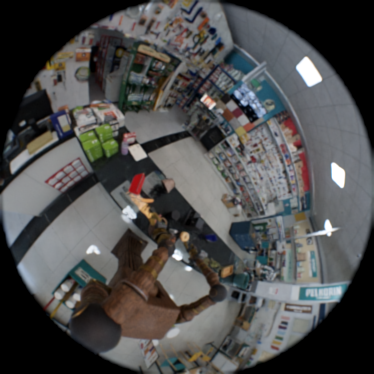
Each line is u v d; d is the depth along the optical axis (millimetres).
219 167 3526
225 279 1064
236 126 3095
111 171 701
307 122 1239
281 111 2081
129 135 765
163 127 2769
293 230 3512
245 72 1883
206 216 2641
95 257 864
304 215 3397
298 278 1499
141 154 936
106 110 674
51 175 443
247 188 3361
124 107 1876
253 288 1508
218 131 3150
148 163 971
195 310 234
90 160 555
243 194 3663
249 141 3897
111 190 663
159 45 640
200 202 2672
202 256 989
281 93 1508
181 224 981
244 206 3930
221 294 244
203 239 1087
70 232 728
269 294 1176
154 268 178
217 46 937
